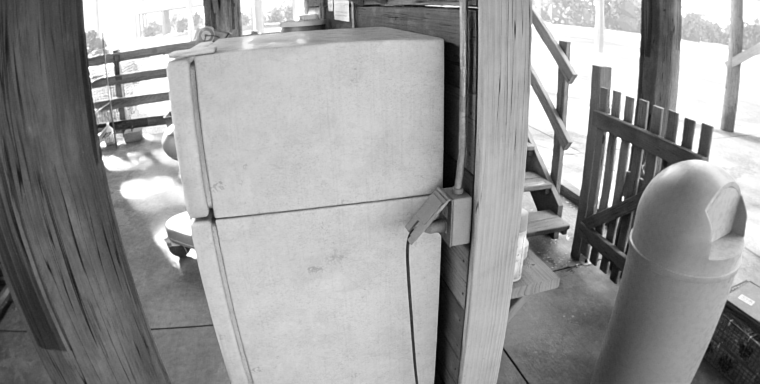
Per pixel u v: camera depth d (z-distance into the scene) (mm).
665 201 1348
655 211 1377
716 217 1291
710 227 1223
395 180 1114
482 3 899
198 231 1039
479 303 1149
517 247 1230
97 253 645
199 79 930
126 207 3728
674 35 2050
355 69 1005
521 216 1202
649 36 2134
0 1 443
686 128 1772
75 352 622
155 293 2548
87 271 619
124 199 3895
